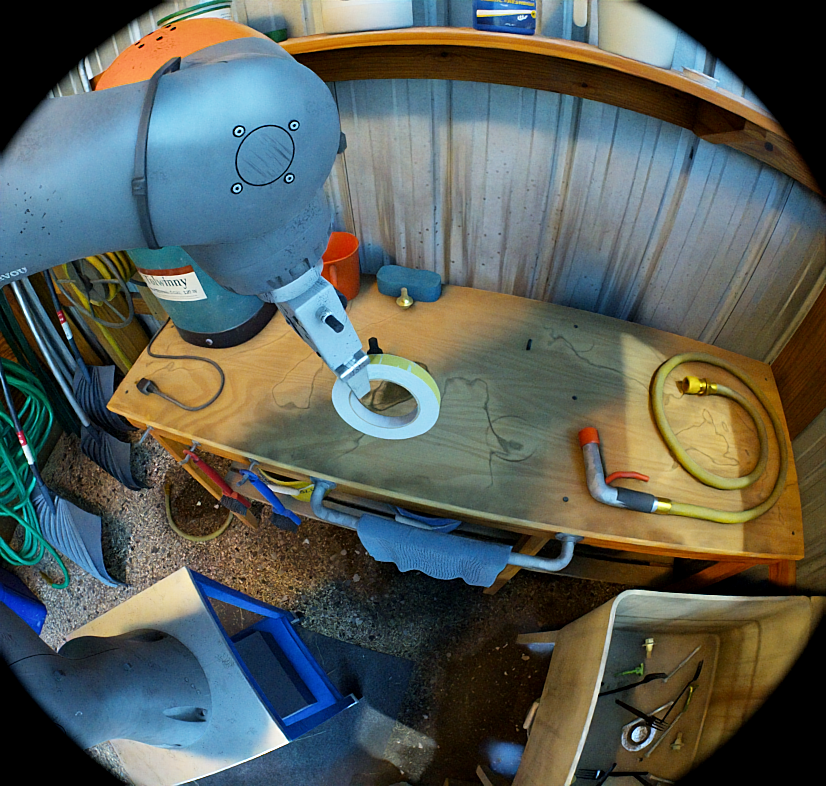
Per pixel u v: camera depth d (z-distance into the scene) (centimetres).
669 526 55.9
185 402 75.3
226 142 13.3
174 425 72.3
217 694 51.5
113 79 12.3
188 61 12.3
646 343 78.1
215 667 54.4
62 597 126.2
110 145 10.4
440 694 110.8
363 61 53.1
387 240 91.5
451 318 83.8
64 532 118.1
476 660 116.9
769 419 65.0
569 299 90.6
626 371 74.1
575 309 84.3
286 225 22.9
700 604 50.1
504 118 60.0
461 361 77.1
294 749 99.1
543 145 62.2
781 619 47.8
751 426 64.5
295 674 96.3
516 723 102.1
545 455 65.2
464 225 82.7
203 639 57.2
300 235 24.3
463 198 77.1
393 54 51.1
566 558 59.3
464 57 49.0
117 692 33.1
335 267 78.2
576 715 44.8
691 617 57.2
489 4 31.2
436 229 87.0
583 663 52.4
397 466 65.7
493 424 69.1
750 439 62.9
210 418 72.8
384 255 95.9
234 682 53.0
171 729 41.1
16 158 8.3
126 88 9.7
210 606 63.7
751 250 61.4
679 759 49.7
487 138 64.6
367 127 68.9
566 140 61.1
